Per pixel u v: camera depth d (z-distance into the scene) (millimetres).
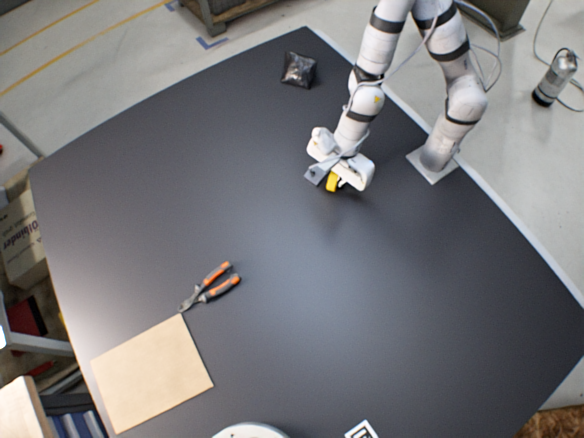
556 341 785
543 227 1781
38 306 1419
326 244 924
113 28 2723
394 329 823
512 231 926
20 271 1350
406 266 892
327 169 809
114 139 1107
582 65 2434
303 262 904
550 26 2677
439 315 833
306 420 737
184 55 2466
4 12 3119
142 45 2563
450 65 687
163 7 2818
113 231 955
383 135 1080
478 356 784
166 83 2333
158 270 902
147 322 841
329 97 1156
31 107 2333
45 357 1316
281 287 876
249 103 1152
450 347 798
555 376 746
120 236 948
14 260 1366
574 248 1718
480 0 2618
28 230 1436
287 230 944
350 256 908
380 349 803
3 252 1383
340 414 741
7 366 1289
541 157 1993
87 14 2899
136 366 789
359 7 2697
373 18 556
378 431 721
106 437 950
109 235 950
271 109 1137
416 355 794
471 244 913
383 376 776
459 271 881
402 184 1000
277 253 916
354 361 793
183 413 745
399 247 915
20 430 658
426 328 821
